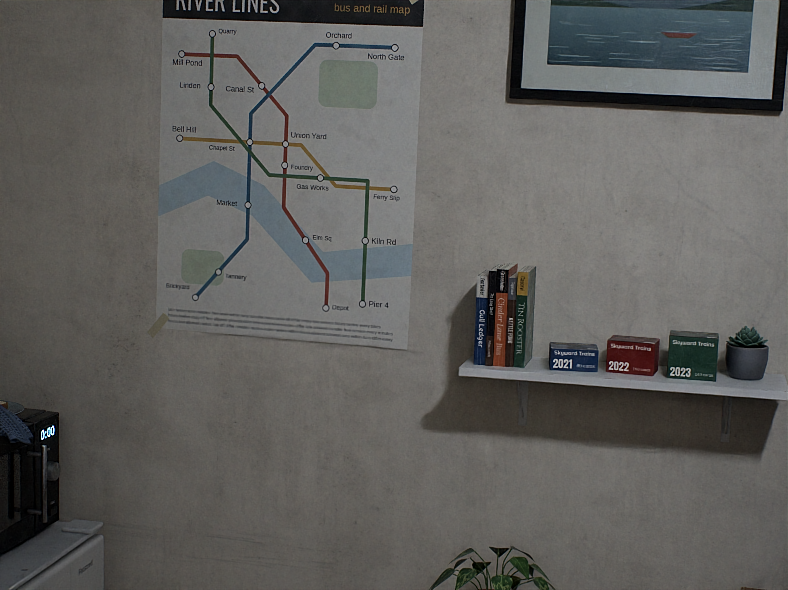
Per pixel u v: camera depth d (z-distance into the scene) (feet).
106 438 10.549
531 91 9.425
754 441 9.458
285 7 9.807
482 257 9.723
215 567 10.480
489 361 9.307
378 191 9.822
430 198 9.754
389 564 10.163
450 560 10.054
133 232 10.290
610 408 9.653
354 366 10.034
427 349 9.895
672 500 9.635
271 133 9.943
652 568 9.727
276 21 9.834
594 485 9.746
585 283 9.583
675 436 9.575
